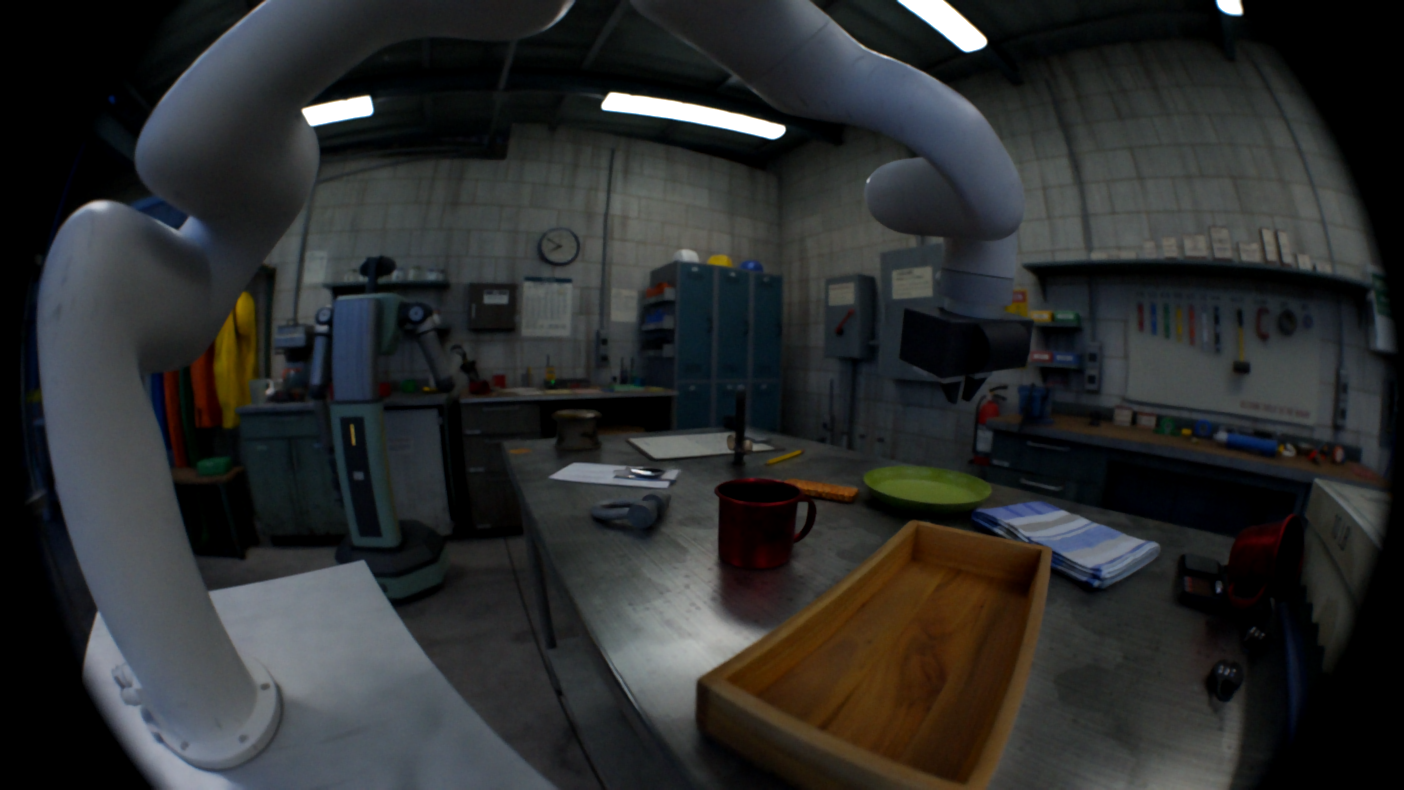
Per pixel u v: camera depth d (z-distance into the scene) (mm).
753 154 3515
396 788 100
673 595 352
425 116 1877
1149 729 93
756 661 204
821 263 3282
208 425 1297
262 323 1732
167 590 65
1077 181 1456
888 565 337
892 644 253
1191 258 929
